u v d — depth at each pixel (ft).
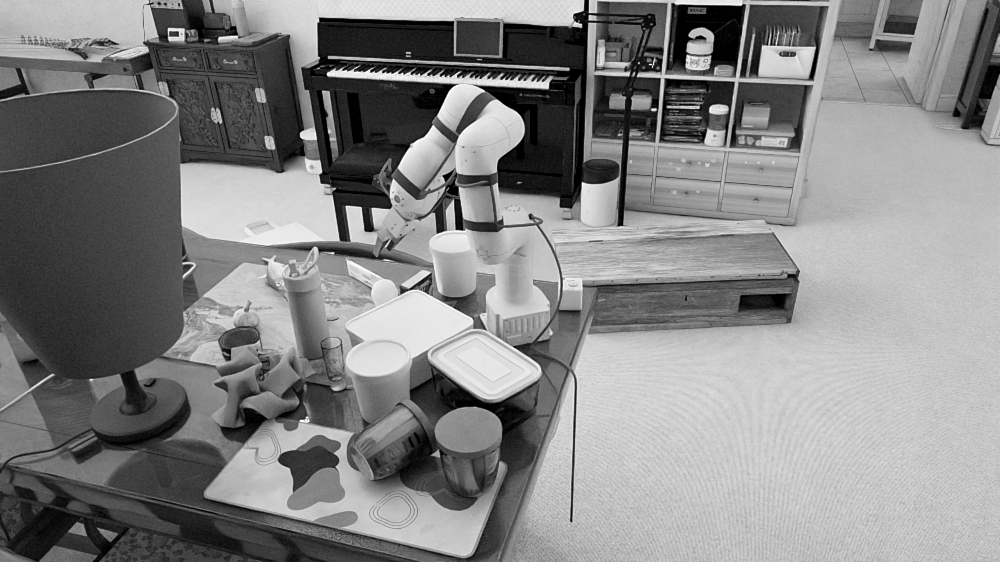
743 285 9.786
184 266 6.337
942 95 17.379
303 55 15.201
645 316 9.999
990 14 15.762
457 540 3.718
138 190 3.588
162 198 3.775
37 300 3.635
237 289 5.931
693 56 11.751
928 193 13.615
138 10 15.813
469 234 4.621
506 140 4.461
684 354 9.580
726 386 8.997
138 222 3.668
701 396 8.849
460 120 4.625
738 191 12.598
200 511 3.967
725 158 12.379
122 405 4.558
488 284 5.929
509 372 4.364
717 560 6.838
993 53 16.109
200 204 14.132
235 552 4.280
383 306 5.188
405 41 12.976
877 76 20.207
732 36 11.799
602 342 9.860
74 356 3.916
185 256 6.433
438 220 11.340
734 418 8.498
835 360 9.383
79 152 4.350
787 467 7.818
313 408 4.672
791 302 9.939
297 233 12.853
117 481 4.176
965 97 16.625
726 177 12.537
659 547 6.979
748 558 6.848
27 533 4.638
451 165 4.883
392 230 5.375
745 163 12.326
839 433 8.241
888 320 10.119
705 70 12.037
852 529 7.104
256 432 4.455
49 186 3.270
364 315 5.089
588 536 7.112
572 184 12.788
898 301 10.521
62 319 3.733
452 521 3.823
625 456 8.021
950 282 10.922
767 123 12.043
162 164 3.696
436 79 12.511
